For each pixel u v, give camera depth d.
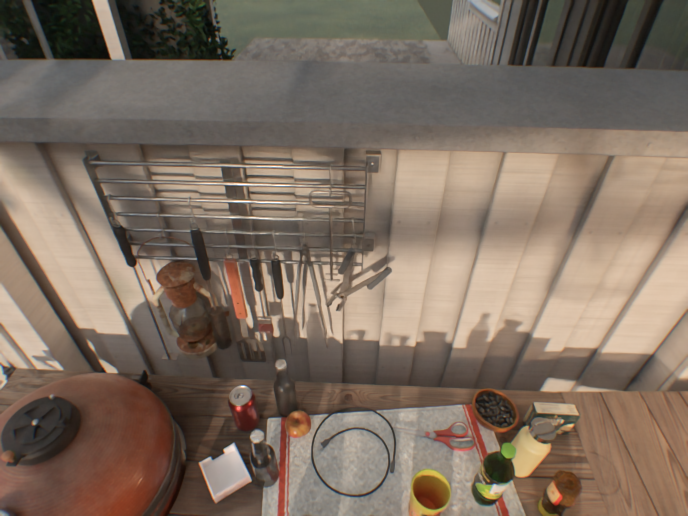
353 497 0.936
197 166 0.897
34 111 0.866
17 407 0.876
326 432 1.056
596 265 1.085
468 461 0.999
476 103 0.884
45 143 0.955
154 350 1.452
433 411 1.102
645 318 1.204
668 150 0.827
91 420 0.842
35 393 0.907
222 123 0.837
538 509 0.920
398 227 1.037
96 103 0.890
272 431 1.057
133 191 1.004
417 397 1.138
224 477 0.967
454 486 0.955
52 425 0.787
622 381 1.407
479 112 0.855
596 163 0.924
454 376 1.430
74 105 0.884
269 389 1.156
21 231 1.130
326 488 0.951
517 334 1.308
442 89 0.932
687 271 1.083
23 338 1.249
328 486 0.950
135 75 0.992
